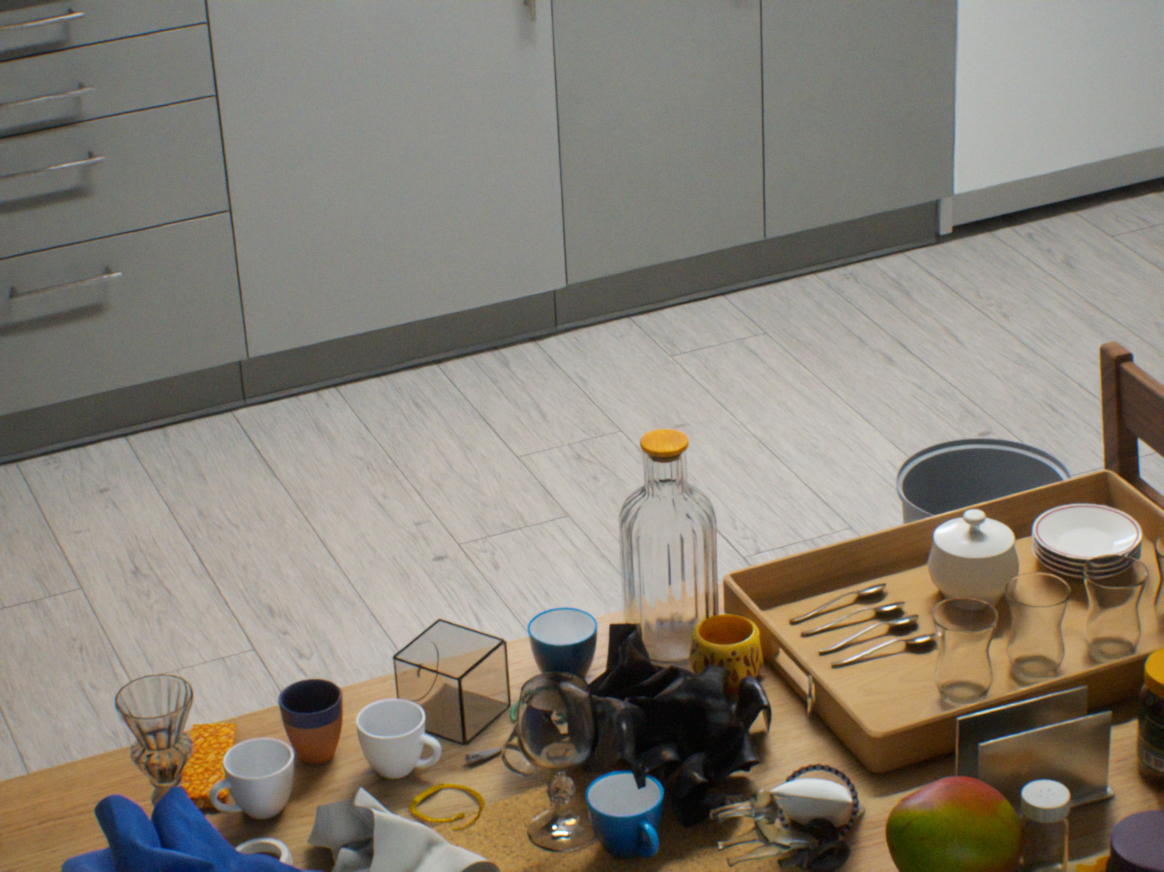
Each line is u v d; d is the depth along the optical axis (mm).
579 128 4754
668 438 2588
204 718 3944
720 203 4939
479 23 4584
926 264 5170
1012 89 5092
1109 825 2400
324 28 4477
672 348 4912
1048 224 5303
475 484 4509
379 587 4238
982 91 5067
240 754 2479
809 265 5155
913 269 5154
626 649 2498
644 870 2369
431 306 4785
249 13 4414
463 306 4811
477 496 4474
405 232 4701
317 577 4274
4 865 2426
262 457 4627
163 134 4445
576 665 2607
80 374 4570
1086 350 4827
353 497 4491
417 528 4392
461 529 4383
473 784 2499
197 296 4596
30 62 4301
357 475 4556
